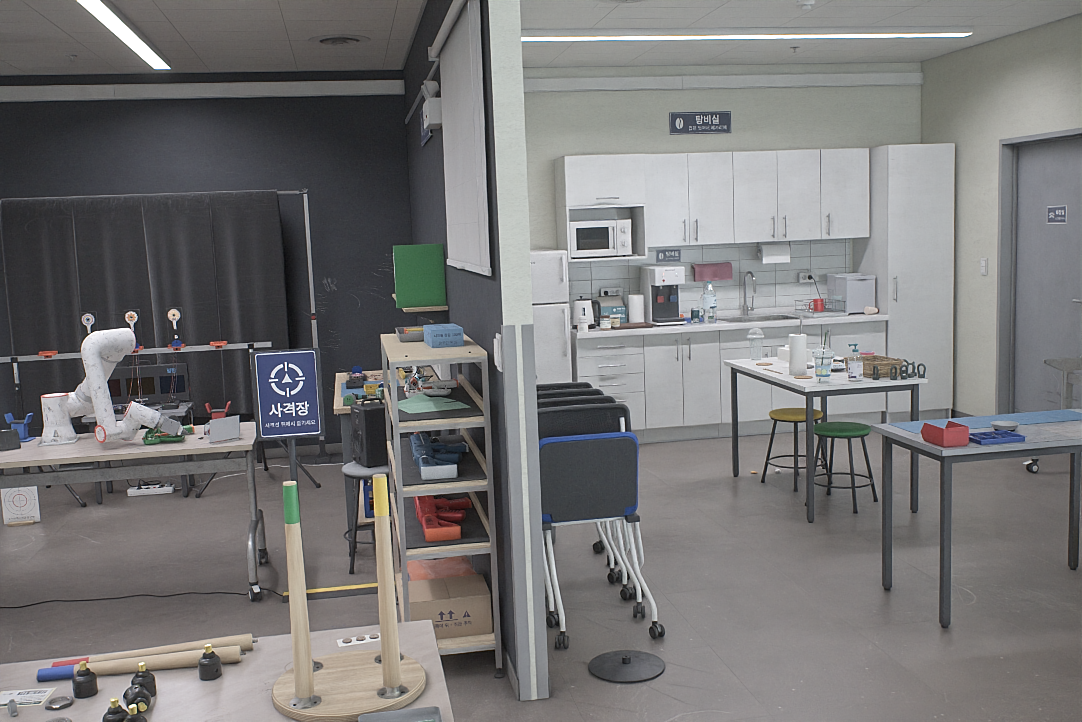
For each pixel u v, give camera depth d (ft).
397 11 18.602
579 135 26.127
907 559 16.232
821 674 12.280
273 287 24.470
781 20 20.936
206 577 16.759
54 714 6.675
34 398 23.792
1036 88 23.042
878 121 27.493
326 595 15.597
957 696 11.582
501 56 11.030
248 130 24.712
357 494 16.653
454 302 16.460
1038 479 20.687
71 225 23.503
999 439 13.269
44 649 14.028
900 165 25.743
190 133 24.489
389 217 25.529
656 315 25.838
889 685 11.921
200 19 18.591
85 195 24.237
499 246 11.272
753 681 12.169
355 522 16.640
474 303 13.843
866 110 27.399
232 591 16.038
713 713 11.418
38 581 16.906
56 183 24.096
